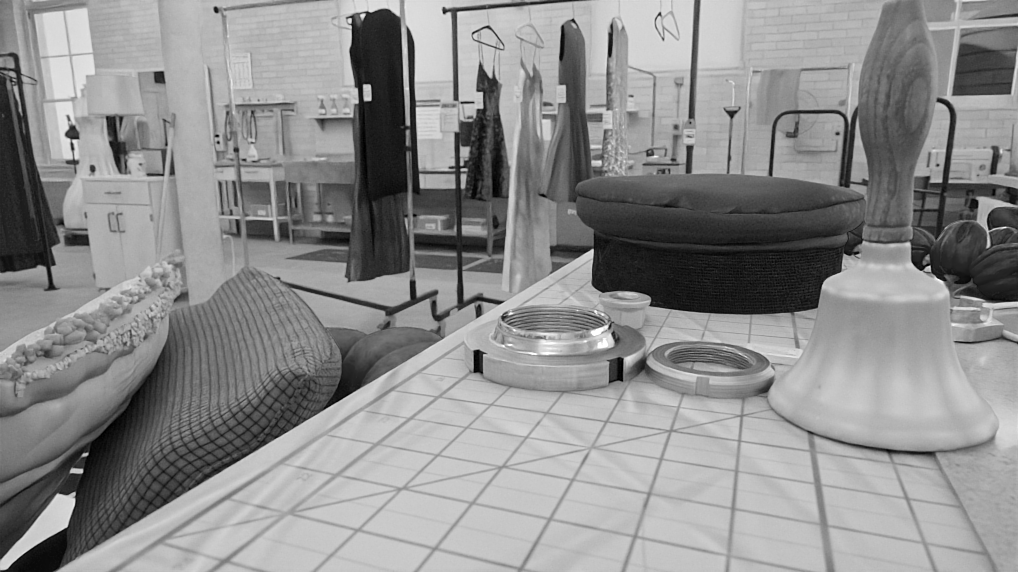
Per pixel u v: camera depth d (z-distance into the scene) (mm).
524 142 3213
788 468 226
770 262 424
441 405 283
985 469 220
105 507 878
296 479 221
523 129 3203
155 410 1039
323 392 966
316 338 1072
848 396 248
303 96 7456
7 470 758
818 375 260
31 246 5089
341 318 4094
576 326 365
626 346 324
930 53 233
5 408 718
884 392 242
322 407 1021
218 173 7498
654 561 176
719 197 419
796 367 278
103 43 8394
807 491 211
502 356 310
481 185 3267
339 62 7200
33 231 4801
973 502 200
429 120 6938
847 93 5109
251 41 7565
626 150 3314
